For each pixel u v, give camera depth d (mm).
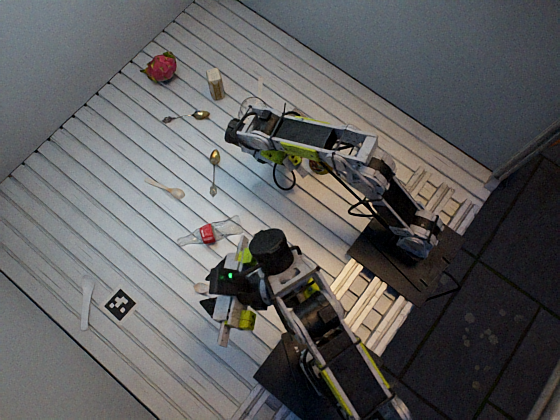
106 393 989
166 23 1453
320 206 1277
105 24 1239
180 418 1101
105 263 1219
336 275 1216
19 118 1196
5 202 1269
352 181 921
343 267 1223
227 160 1318
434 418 1770
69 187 1286
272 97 1386
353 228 1270
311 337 665
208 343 1157
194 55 1431
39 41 1097
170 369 1137
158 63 1327
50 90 1224
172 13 1447
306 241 1245
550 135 1047
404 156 1329
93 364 1104
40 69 1152
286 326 663
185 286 1202
